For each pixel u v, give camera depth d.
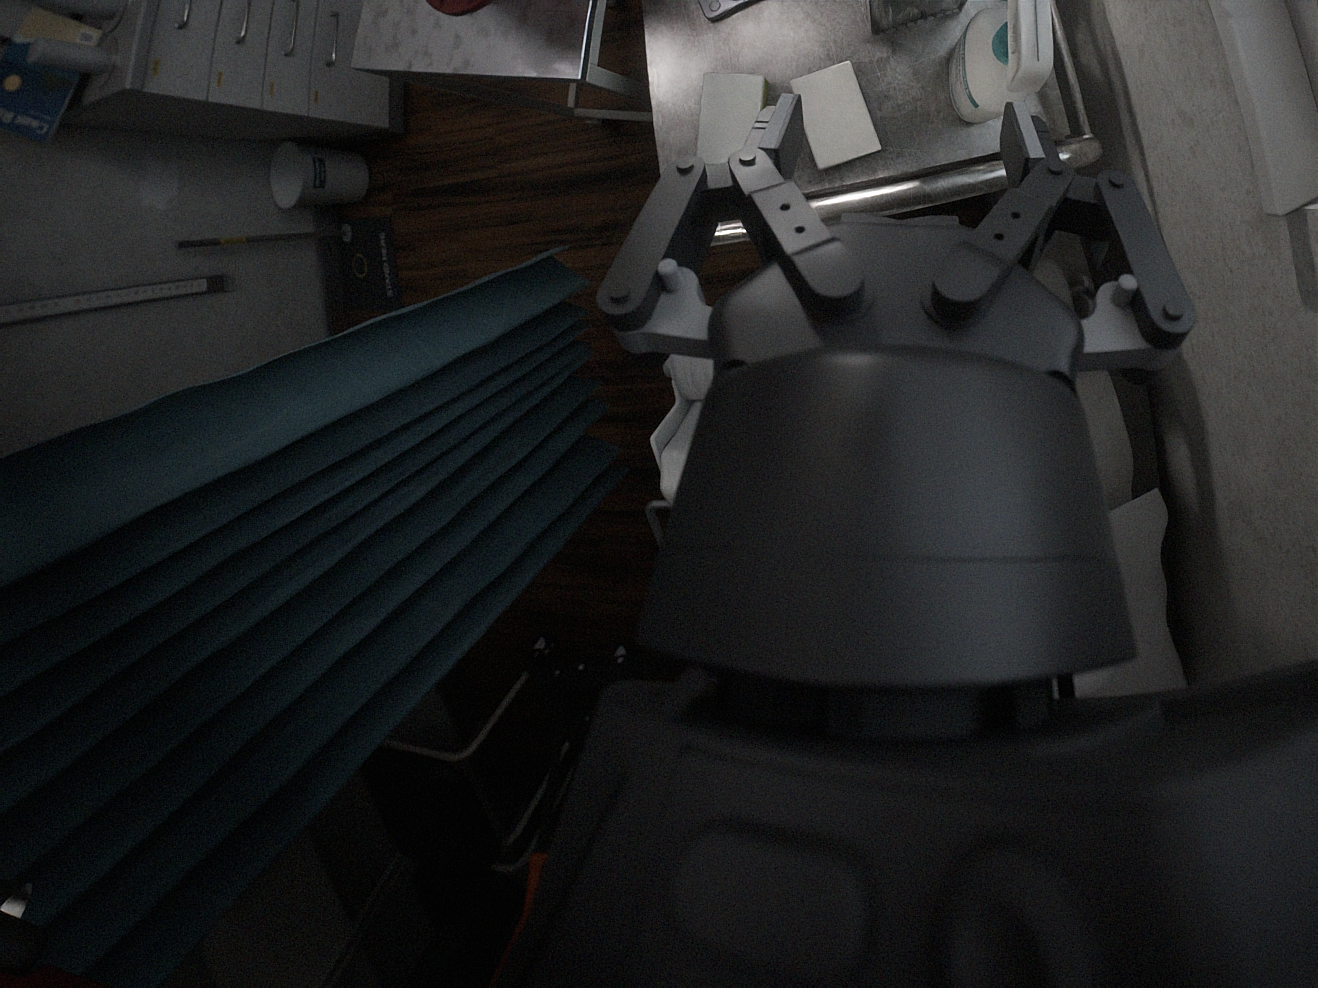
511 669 0.787
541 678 0.708
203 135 0.710
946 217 0.128
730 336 0.090
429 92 1.295
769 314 0.096
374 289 1.111
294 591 0.186
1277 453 0.282
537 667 0.722
